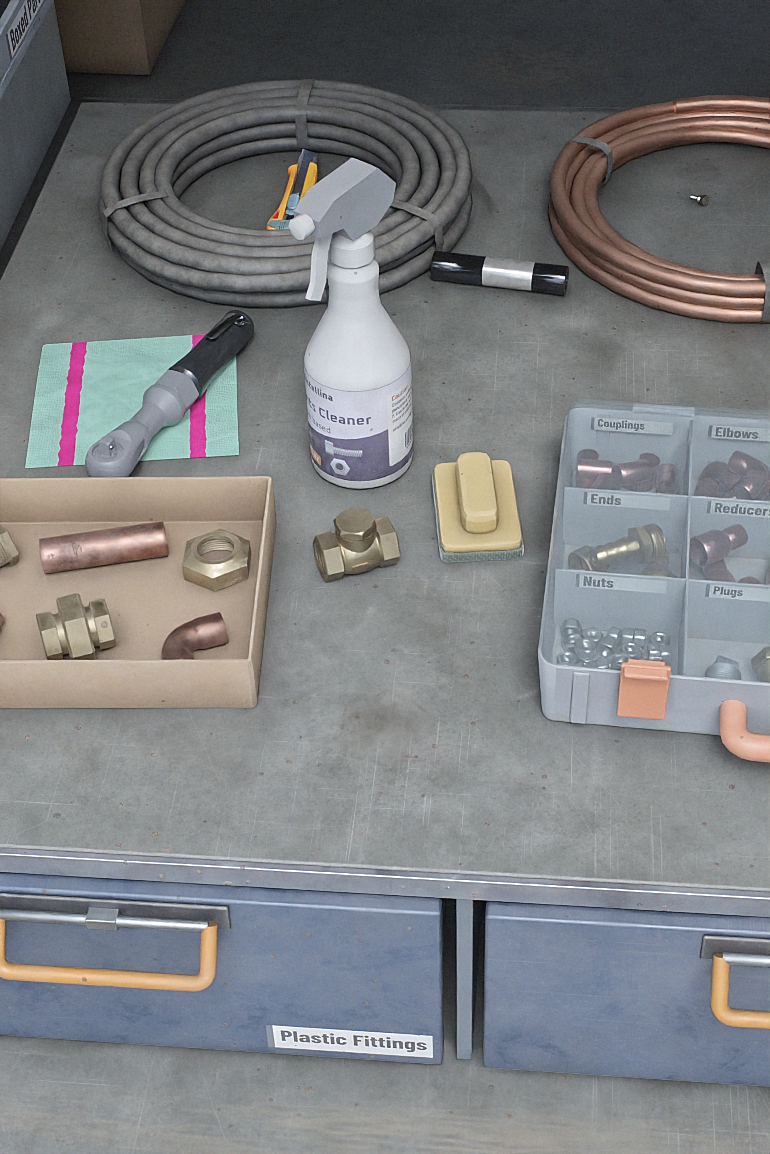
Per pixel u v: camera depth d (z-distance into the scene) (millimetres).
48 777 1232
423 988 1229
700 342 1594
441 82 2480
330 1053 1301
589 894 1154
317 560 1380
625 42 2554
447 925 1418
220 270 1627
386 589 1364
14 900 1195
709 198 1777
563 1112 1292
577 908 1166
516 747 1240
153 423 1482
